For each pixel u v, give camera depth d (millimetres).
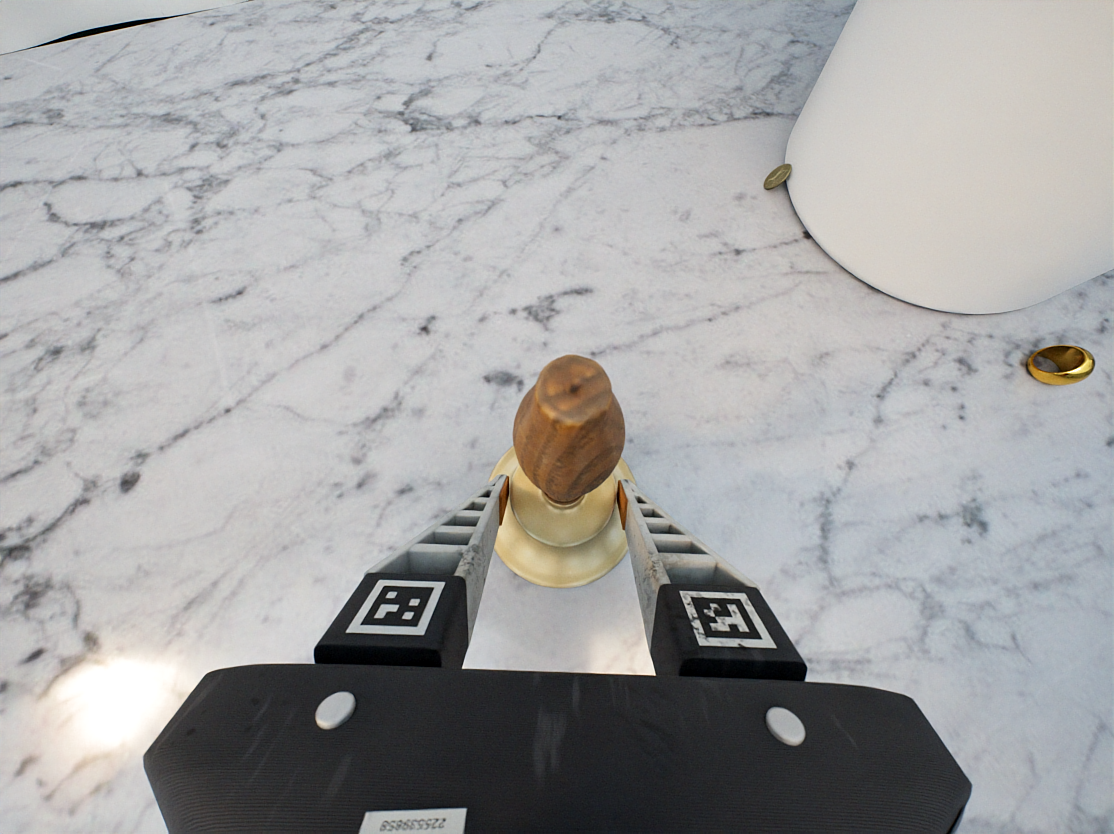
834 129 232
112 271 257
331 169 285
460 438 229
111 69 309
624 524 160
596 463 80
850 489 225
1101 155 160
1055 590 211
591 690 72
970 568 214
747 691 73
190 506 215
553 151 294
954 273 227
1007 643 203
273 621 200
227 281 256
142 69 310
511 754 62
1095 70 145
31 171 279
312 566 207
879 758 63
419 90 310
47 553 207
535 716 67
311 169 285
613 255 268
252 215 272
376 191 280
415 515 216
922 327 257
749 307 259
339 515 215
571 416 66
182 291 254
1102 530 221
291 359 241
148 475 219
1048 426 238
